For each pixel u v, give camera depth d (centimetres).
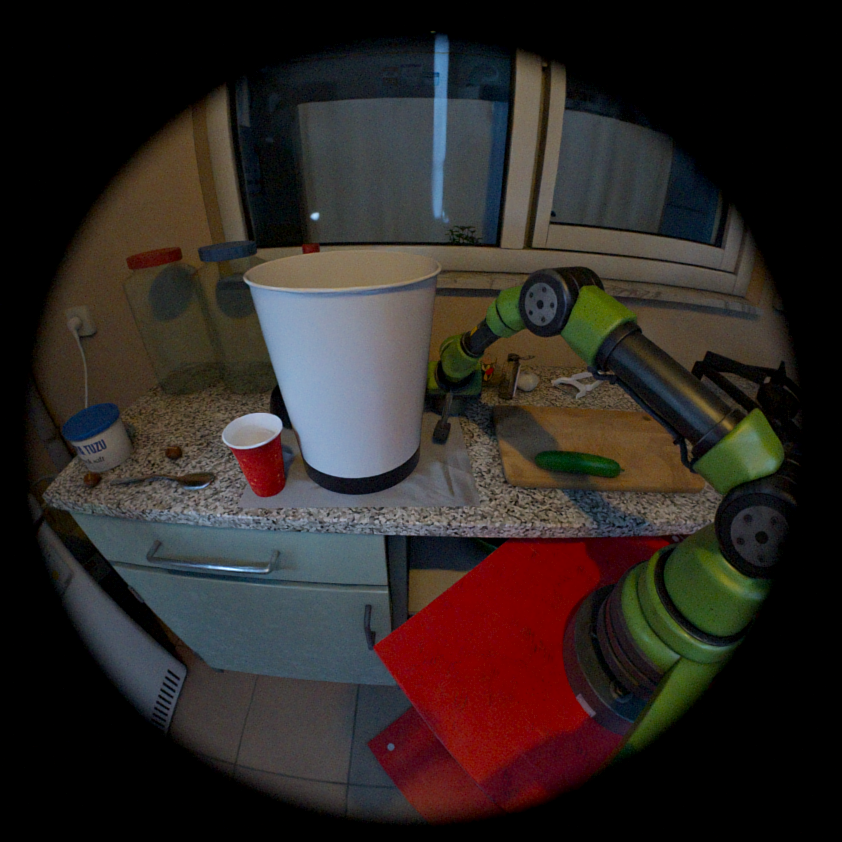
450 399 57.6
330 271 51.5
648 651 26.9
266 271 44.1
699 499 50.0
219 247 61.4
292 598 62.9
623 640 29.3
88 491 50.1
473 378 57.7
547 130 64.3
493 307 39.2
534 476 52.4
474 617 42.9
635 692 28.8
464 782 78.4
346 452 45.4
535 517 48.0
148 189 65.2
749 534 20.0
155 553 56.6
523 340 85.5
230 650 82.7
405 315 36.6
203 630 75.9
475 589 46.0
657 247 76.7
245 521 48.1
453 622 42.4
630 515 47.9
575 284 29.8
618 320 27.3
